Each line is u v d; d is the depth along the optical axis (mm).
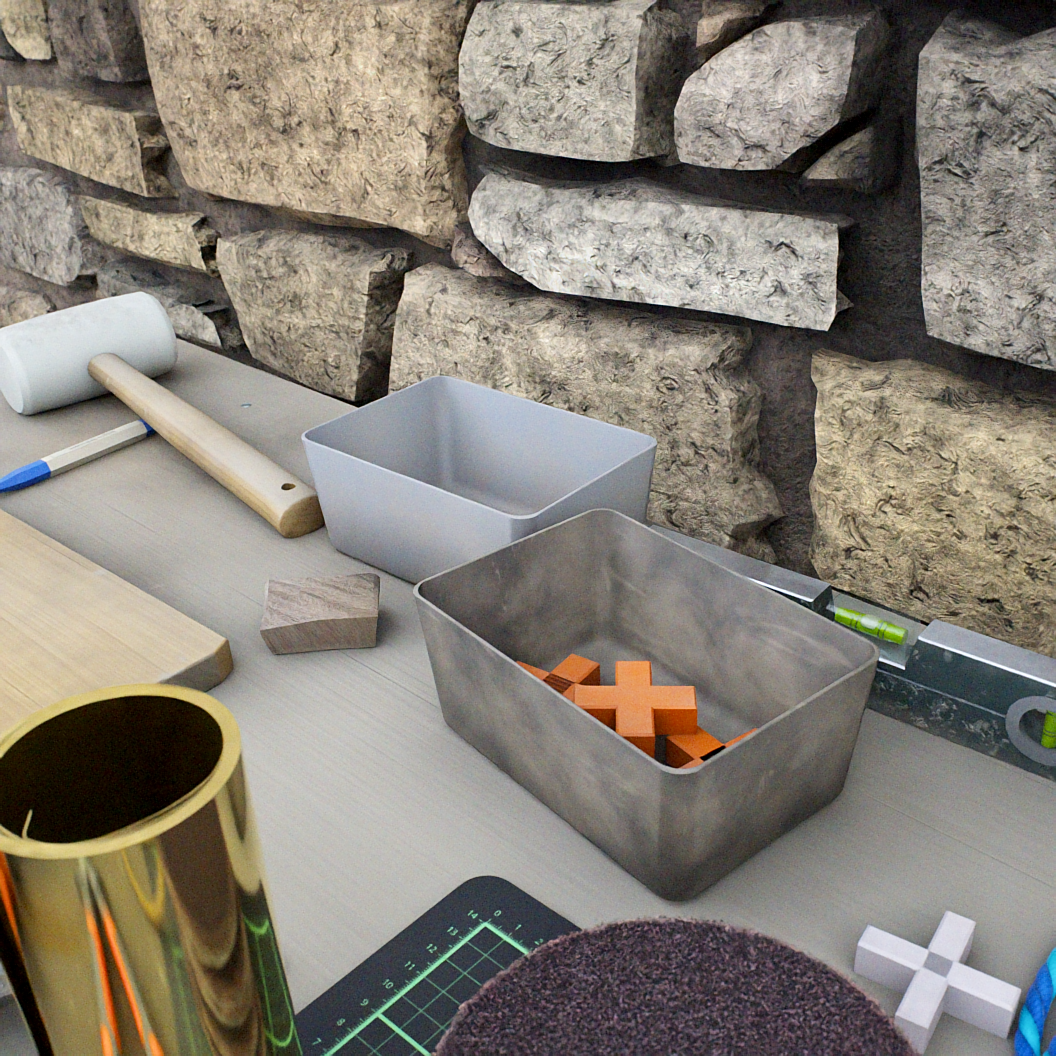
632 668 506
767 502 777
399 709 538
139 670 539
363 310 964
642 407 786
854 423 684
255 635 594
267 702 546
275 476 692
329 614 569
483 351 864
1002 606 666
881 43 610
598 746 419
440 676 504
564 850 458
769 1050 296
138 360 860
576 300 833
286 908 436
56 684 532
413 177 868
